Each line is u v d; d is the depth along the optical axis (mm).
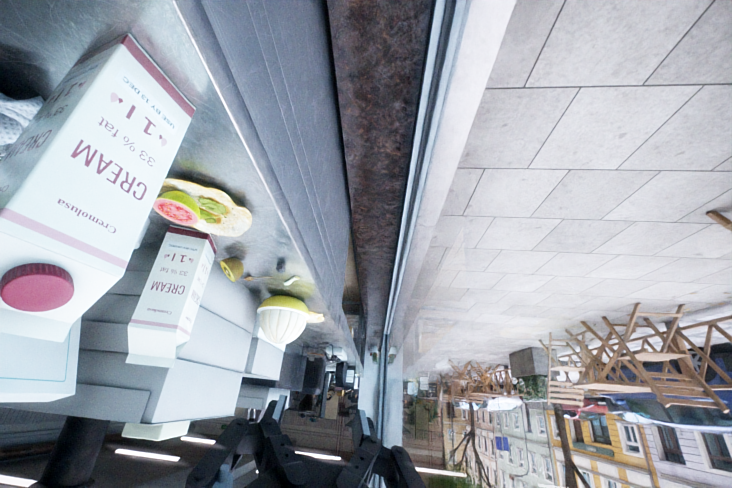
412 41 651
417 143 856
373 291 2166
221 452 163
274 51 386
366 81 743
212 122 296
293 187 495
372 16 616
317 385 2237
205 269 520
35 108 278
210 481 143
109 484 4426
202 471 146
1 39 240
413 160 917
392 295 2092
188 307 471
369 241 1490
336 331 1324
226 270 590
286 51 429
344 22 631
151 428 537
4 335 374
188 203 384
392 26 629
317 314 938
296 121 494
